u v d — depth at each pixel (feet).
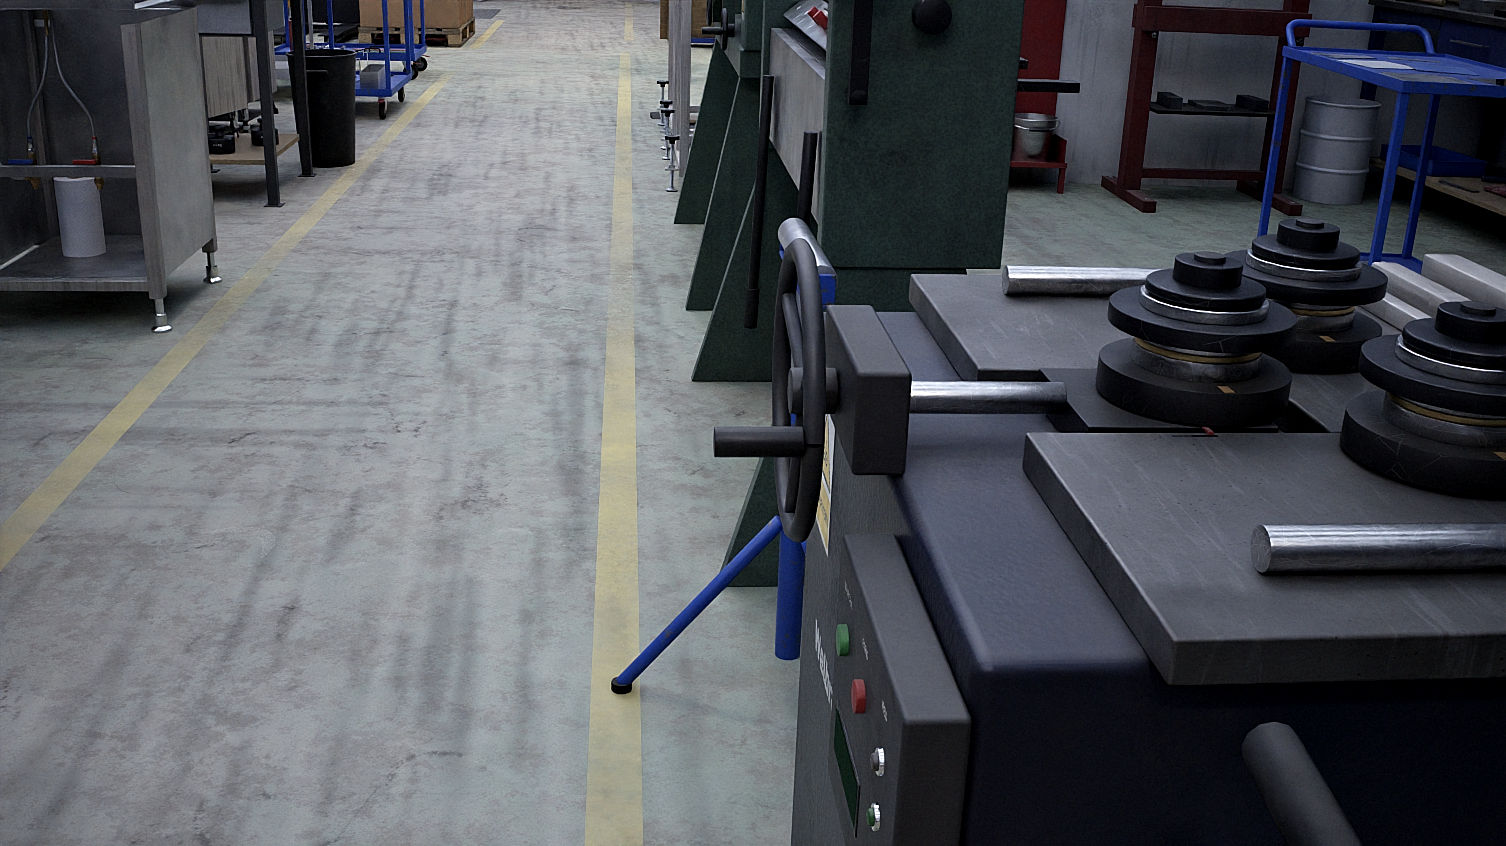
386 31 25.103
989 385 3.683
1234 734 2.723
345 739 7.150
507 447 10.936
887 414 3.387
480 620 8.363
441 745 7.134
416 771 6.916
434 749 7.098
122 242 14.560
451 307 14.468
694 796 6.807
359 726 7.266
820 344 3.297
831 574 4.459
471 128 25.029
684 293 15.239
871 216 8.080
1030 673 2.641
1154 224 19.360
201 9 17.781
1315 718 2.726
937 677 2.760
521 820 6.582
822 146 8.064
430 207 18.865
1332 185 21.093
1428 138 15.337
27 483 9.986
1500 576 2.797
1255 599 2.674
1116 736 2.702
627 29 43.441
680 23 20.684
